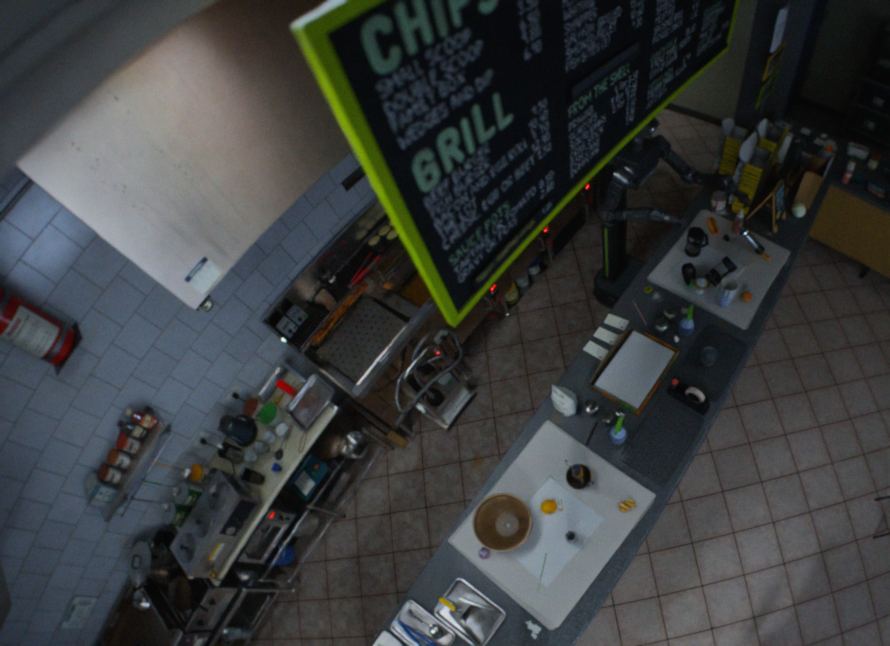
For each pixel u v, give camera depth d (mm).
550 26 775
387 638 1906
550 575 1962
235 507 2042
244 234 1217
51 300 1166
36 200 942
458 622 1859
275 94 1018
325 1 932
